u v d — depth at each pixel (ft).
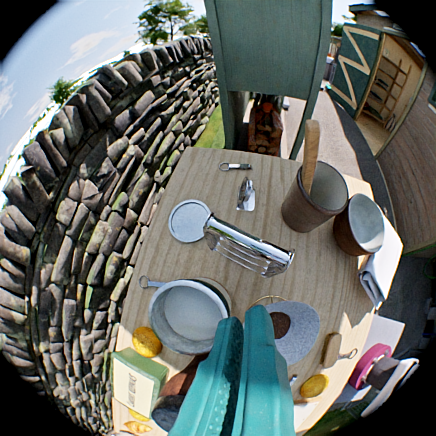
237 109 3.395
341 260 0.757
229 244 0.897
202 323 0.580
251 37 1.063
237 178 1.162
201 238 0.992
